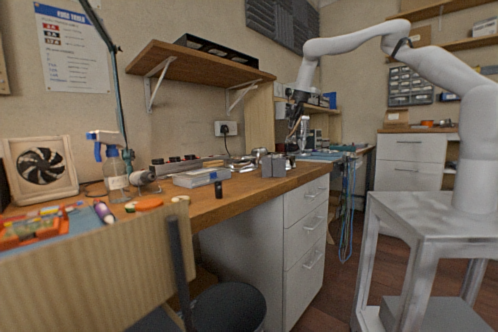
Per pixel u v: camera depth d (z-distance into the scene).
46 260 0.161
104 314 0.208
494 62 1.225
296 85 0.810
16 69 0.523
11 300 0.143
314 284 0.919
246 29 1.252
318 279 0.955
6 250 0.233
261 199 0.513
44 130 0.595
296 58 1.757
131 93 0.794
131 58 0.774
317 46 0.718
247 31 1.260
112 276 0.213
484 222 0.392
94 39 0.666
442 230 0.379
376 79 1.799
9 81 0.515
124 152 0.691
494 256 0.344
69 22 0.602
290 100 1.252
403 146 1.334
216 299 0.754
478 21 1.158
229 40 1.156
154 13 0.815
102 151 0.738
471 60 1.311
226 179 0.654
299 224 0.710
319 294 1.023
